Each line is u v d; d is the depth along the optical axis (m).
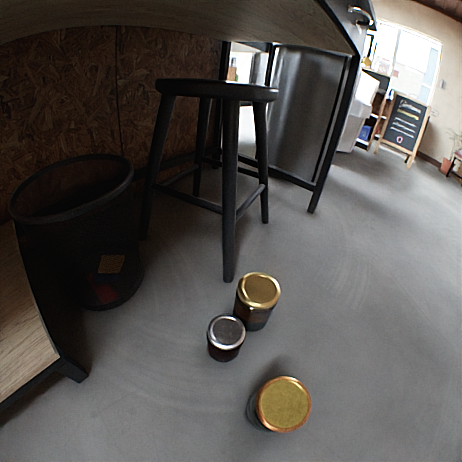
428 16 1.509
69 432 0.215
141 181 0.817
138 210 0.754
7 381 0.157
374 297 0.563
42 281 0.453
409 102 1.715
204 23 0.446
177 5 0.295
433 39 1.769
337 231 0.804
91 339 0.378
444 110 2.305
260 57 4.030
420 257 0.742
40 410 0.221
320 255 0.684
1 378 0.154
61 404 0.252
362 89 1.458
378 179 1.413
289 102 0.871
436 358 0.394
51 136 0.454
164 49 0.588
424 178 1.844
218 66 0.816
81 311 0.422
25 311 0.259
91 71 0.449
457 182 2.391
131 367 0.355
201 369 0.378
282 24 0.382
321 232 0.785
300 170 1.038
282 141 0.983
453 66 1.772
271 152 1.058
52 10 0.155
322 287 0.579
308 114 0.868
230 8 0.314
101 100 0.527
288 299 0.538
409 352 0.419
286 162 1.036
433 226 0.989
